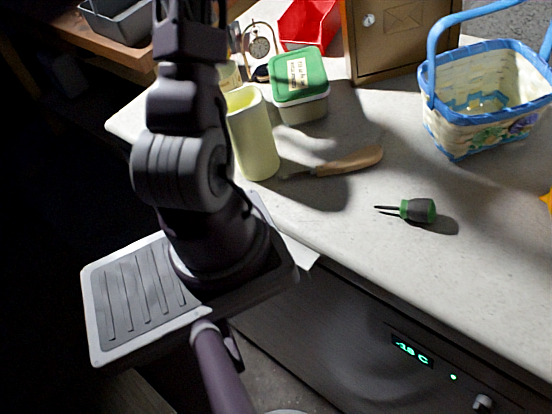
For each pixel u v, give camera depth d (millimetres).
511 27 1140
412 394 879
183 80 452
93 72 2532
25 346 1777
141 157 457
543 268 621
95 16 1229
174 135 456
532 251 640
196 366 659
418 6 851
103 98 2336
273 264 555
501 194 711
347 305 810
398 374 861
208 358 382
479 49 762
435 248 676
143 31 1219
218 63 468
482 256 652
